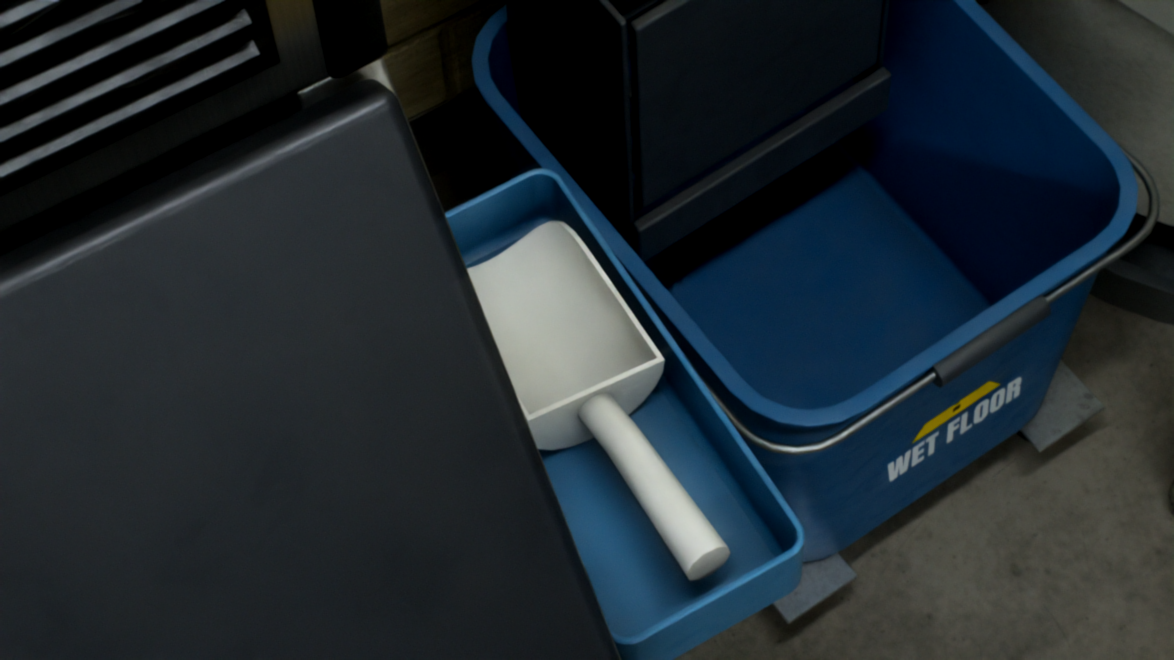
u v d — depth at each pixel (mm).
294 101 1186
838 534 2044
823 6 1925
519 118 1950
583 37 1859
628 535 1449
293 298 1166
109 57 1068
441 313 1198
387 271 1180
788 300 2200
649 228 1996
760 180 2051
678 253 2228
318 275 1167
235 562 1197
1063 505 2185
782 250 2226
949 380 1835
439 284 1193
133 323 1140
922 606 2143
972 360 1838
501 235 1548
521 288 1526
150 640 1193
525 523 1253
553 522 1259
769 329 2186
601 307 1495
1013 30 2171
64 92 1080
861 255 2220
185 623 1197
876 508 2050
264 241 1152
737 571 1435
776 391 2156
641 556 1442
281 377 1176
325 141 1148
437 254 1188
